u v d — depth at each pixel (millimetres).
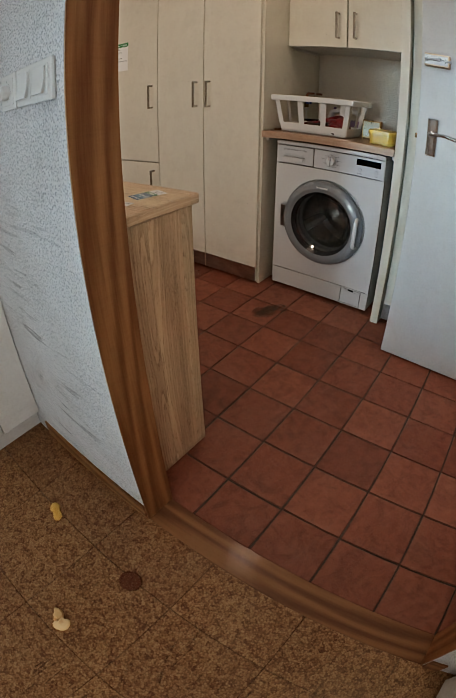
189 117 2122
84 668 653
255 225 2212
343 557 998
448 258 1460
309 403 1562
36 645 677
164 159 2379
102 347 760
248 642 777
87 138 568
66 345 866
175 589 907
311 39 1724
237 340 1915
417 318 1662
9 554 912
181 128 2191
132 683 641
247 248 2318
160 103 2189
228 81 1869
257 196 2121
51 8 435
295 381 1675
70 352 868
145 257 901
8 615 734
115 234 696
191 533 1070
